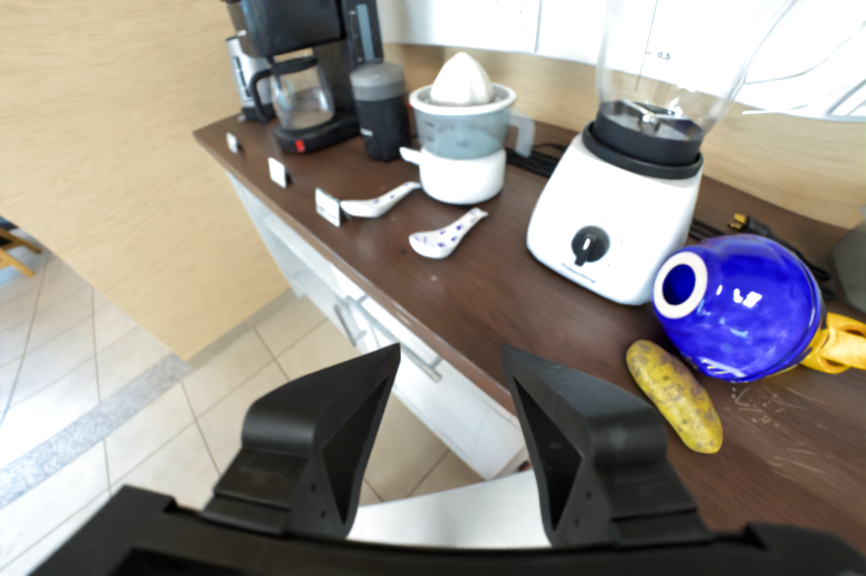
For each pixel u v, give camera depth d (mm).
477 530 225
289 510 52
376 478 924
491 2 523
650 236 236
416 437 1013
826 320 159
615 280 274
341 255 376
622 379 241
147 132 752
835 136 324
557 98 608
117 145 707
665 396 200
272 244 1235
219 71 820
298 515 55
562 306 300
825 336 166
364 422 104
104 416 1065
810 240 341
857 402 199
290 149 601
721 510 162
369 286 347
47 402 1111
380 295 336
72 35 547
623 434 59
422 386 664
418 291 327
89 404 1102
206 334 1206
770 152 381
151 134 763
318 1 449
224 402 1123
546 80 601
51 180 625
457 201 419
